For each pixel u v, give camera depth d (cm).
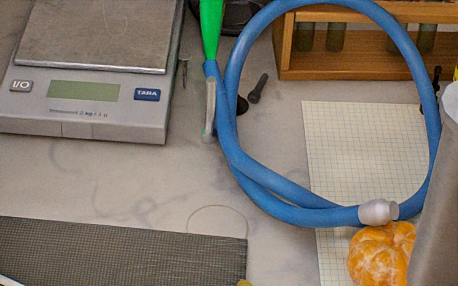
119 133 75.3
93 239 68.4
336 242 69.6
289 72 82.3
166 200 71.9
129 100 76.7
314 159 75.8
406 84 83.4
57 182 72.7
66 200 71.4
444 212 33.9
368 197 73.1
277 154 76.1
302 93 81.8
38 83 77.7
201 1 77.6
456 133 31.5
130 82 78.4
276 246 69.1
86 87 77.6
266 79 82.1
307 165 75.4
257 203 71.2
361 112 80.3
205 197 72.3
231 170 73.8
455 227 34.0
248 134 77.7
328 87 82.5
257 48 86.0
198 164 74.9
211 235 69.6
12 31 86.3
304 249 69.0
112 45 80.8
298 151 76.5
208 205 71.7
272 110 80.0
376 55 84.5
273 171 70.2
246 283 64.9
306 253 68.7
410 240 64.5
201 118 78.8
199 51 85.3
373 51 84.9
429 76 78.4
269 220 70.9
